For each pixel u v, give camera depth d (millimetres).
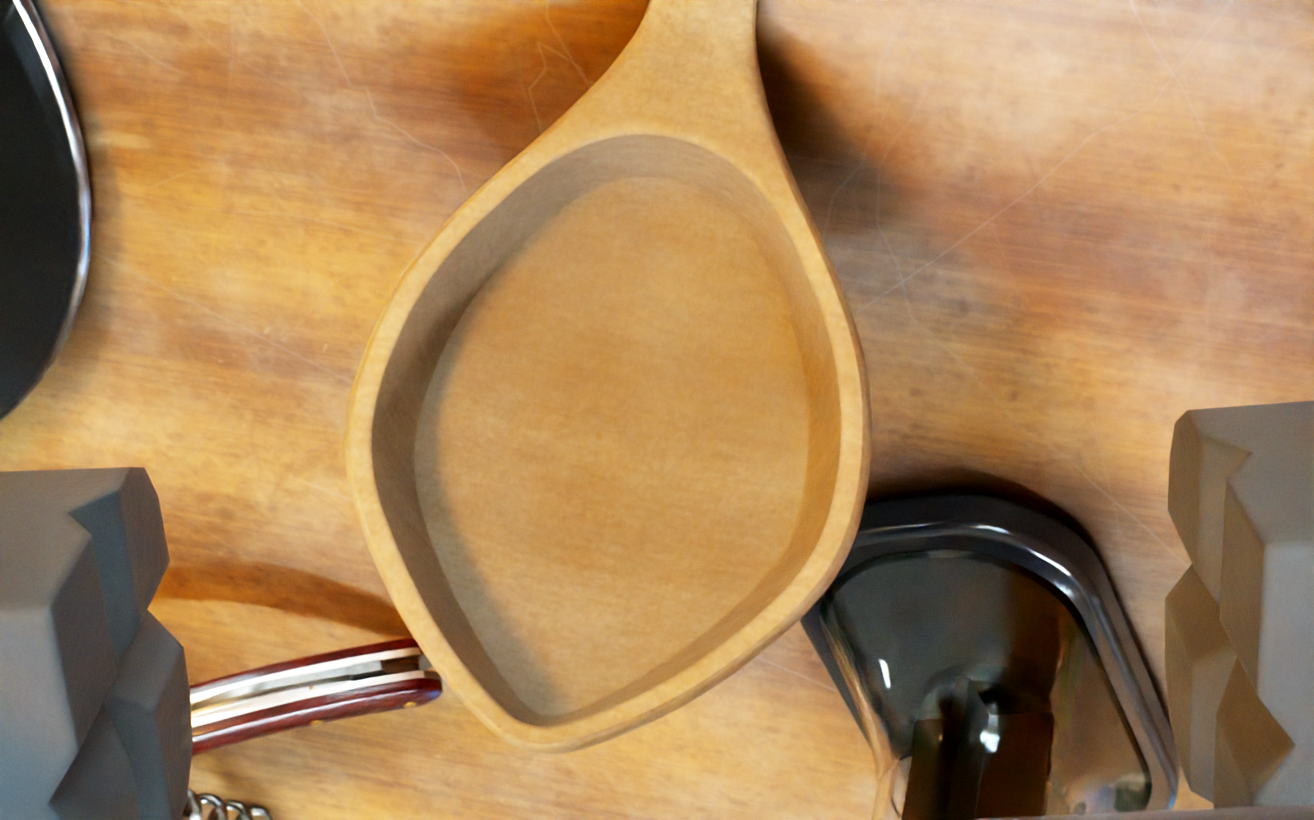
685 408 335
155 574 103
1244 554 89
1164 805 423
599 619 331
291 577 451
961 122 332
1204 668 99
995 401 371
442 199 367
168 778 103
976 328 361
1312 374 352
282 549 445
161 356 411
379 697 443
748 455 333
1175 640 104
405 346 329
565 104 346
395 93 352
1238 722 94
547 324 337
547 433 336
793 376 332
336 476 424
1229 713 95
